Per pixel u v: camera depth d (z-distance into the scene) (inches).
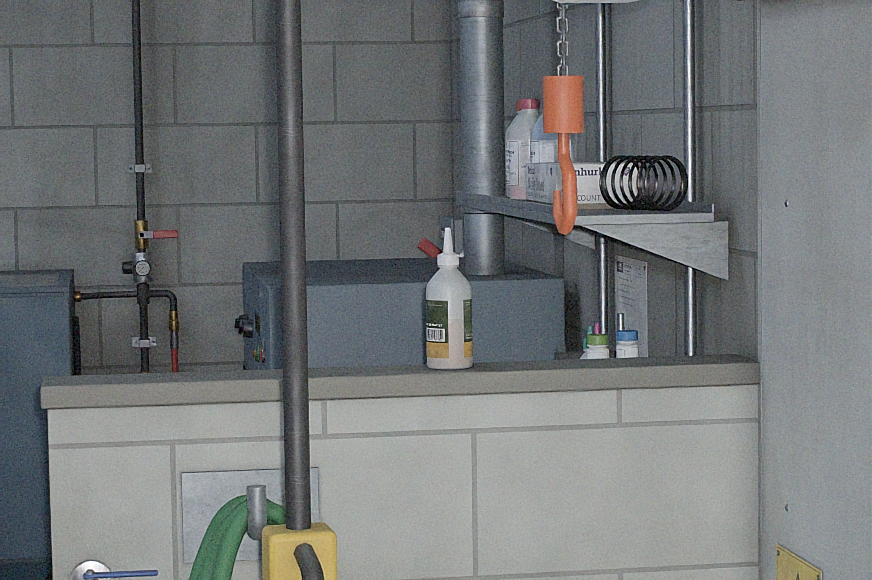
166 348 206.33
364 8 206.88
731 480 110.79
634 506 110.05
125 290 205.26
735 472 110.79
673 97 126.42
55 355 178.51
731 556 111.11
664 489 110.24
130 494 105.78
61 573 105.53
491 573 109.09
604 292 142.97
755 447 110.86
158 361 206.30
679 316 126.45
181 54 204.38
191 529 106.17
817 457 101.58
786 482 106.43
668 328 129.04
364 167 208.09
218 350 207.17
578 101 85.08
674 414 110.01
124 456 105.59
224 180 205.98
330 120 207.20
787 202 105.01
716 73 117.30
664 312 129.88
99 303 204.95
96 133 203.66
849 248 96.36
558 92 84.85
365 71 207.38
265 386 106.14
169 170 205.05
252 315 167.36
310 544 81.38
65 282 183.89
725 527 110.94
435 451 108.12
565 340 158.79
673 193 127.03
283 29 80.43
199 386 105.61
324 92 206.89
